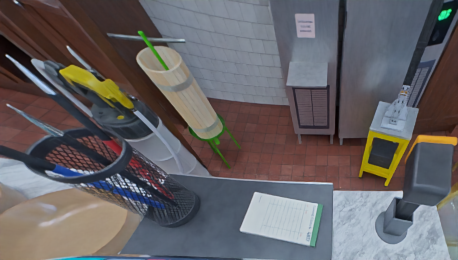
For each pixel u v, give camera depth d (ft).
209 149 6.077
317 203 1.003
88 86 3.079
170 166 4.041
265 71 6.163
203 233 0.945
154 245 0.925
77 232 1.345
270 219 0.946
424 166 0.821
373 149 4.723
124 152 0.721
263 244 0.908
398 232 1.183
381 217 1.310
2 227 1.277
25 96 6.673
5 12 3.723
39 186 1.520
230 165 5.786
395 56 3.889
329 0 3.517
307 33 3.840
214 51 5.986
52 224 1.367
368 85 4.288
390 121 3.900
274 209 0.972
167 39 3.845
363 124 5.076
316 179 5.463
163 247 0.919
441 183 0.788
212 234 0.942
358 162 5.680
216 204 1.020
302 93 4.710
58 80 3.262
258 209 0.976
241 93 6.826
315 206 0.971
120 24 5.103
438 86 4.742
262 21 5.300
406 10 3.443
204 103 4.535
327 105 4.897
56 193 1.351
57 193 1.352
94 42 3.658
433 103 5.057
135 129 3.423
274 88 6.535
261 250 0.895
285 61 4.220
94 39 3.656
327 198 1.015
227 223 0.967
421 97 4.950
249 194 1.045
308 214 0.951
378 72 4.091
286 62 4.232
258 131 6.421
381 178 5.374
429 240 1.260
